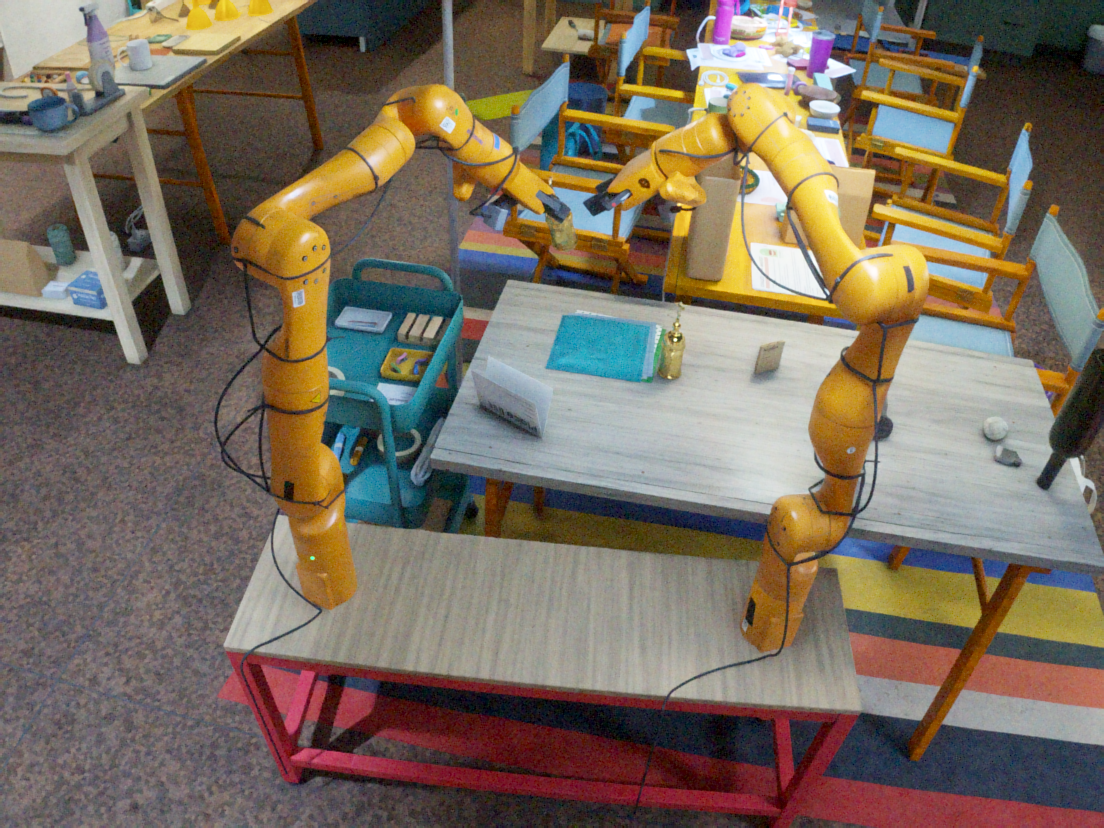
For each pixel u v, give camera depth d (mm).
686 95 3159
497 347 1753
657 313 1872
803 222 1061
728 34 3304
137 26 3430
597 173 3059
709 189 1793
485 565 1553
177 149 4154
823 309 1897
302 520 1347
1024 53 5869
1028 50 5847
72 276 2876
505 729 1898
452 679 1387
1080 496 1493
